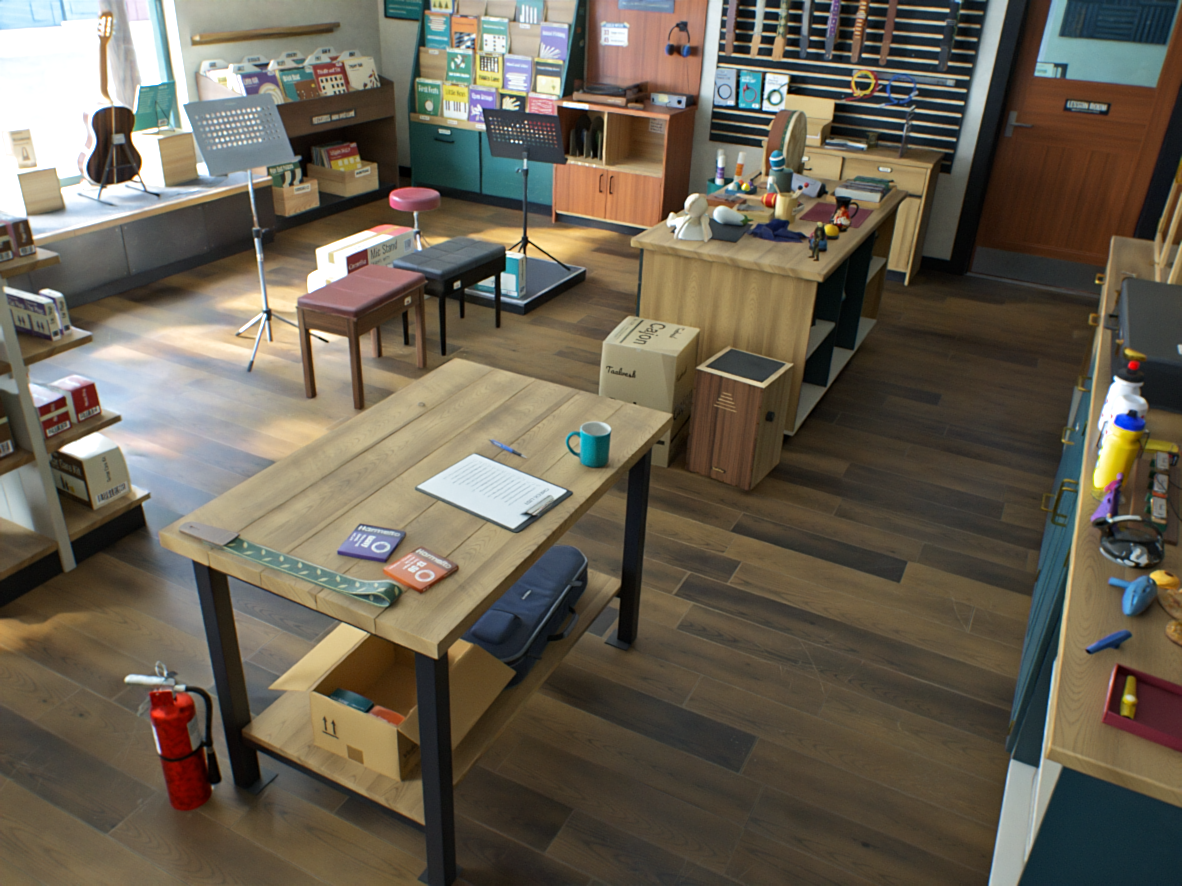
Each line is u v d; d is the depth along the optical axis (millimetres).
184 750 2348
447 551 2104
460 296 5455
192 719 2341
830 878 2341
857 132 6565
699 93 6976
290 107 6583
